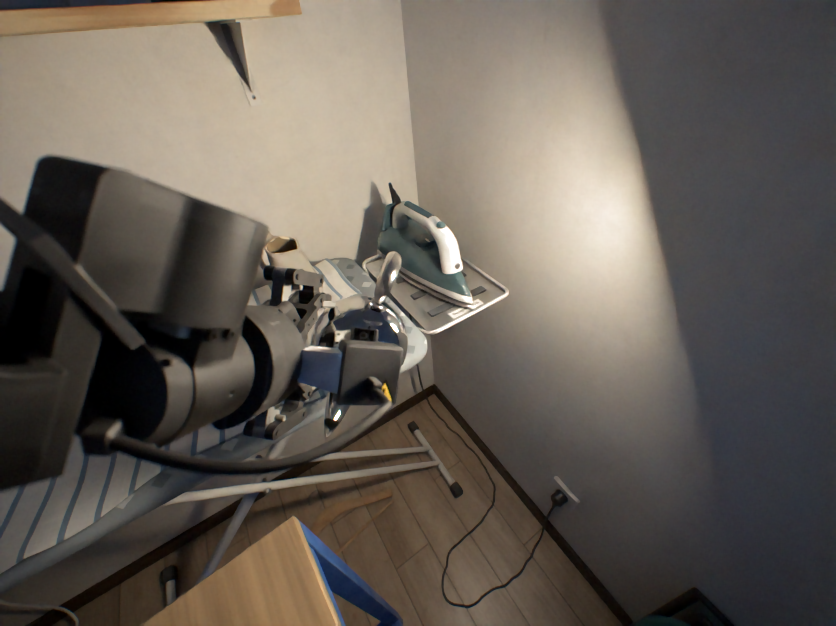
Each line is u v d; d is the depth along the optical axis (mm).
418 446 1343
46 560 368
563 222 539
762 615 536
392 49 677
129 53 489
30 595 909
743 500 480
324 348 239
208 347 150
